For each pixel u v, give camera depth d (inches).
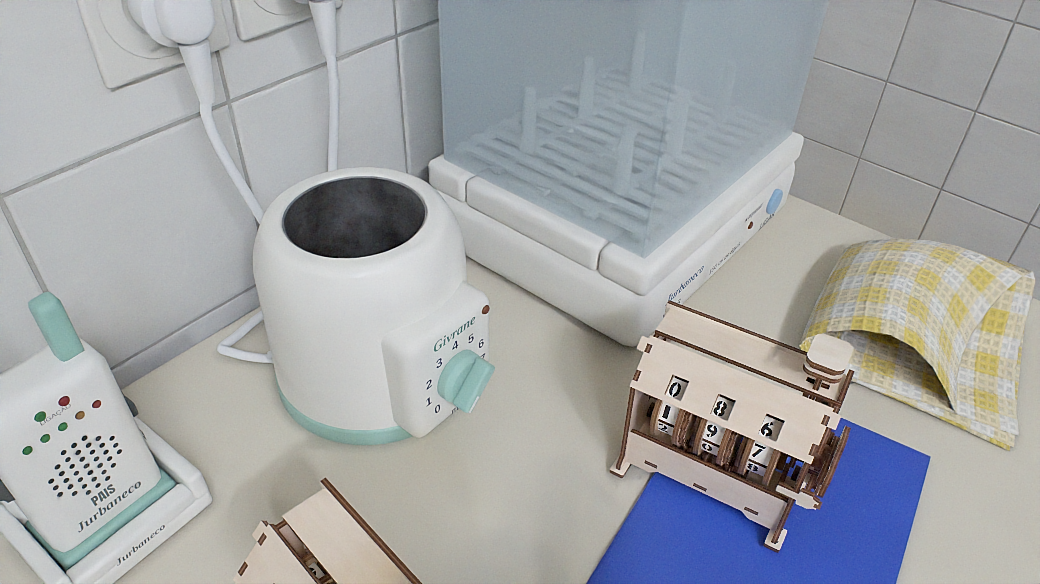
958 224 50.59
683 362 15.71
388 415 17.90
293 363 17.23
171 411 19.01
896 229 53.80
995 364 20.57
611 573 15.93
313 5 17.88
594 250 19.57
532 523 16.91
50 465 13.70
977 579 16.02
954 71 45.95
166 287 20.23
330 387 17.21
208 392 19.53
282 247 15.96
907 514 17.16
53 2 14.84
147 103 17.45
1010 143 45.84
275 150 21.04
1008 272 21.33
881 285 20.43
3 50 14.51
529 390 19.92
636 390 16.20
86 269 18.13
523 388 19.97
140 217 18.67
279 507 17.01
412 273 16.00
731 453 15.82
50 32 15.06
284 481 17.54
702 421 15.51
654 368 15.90
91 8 15.18
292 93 20.60
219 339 21.01
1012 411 19.50
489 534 16.67
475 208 21.97
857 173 53.67
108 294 18.92
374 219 19.06
